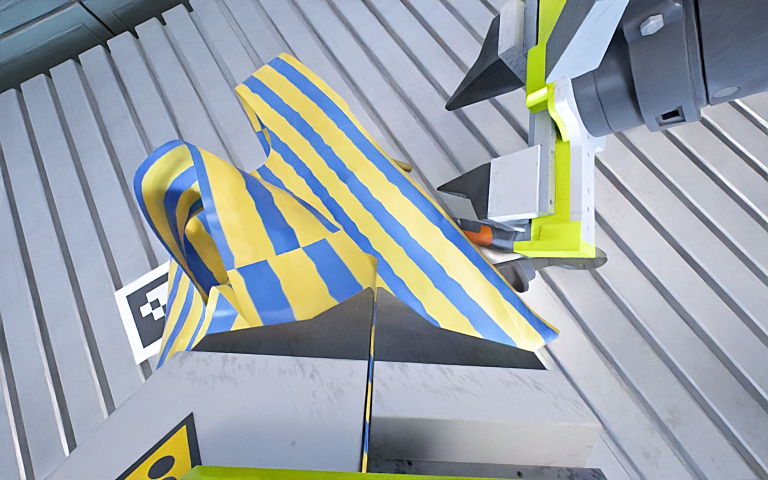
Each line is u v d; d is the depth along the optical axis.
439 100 0.283
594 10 0.094
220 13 0.333
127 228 0.268
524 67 0.179
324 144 0.239
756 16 0.086
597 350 0.227
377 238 0.211
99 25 0.470
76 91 0.316
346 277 0.124
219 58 0.331
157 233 0.134
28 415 0.230
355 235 0.224
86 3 0.442
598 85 0.120
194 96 0.304
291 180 0.260
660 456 0.197
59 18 0.440
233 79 0.321
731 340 0.213
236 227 0.120
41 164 0.301
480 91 0.206
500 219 0.155
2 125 0.310
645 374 0.210
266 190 0.144
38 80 0.323
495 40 0.180
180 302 0.179
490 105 0.278
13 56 0.448
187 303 0.172
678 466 0.195
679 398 0.205
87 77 0.320
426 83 0.289
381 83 0.293
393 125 0.279
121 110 0.305
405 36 0.307
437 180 0.261
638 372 0.211
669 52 0.099
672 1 0.092
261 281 0.116
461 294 0.180
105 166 0.288
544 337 0.182
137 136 0.295
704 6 0.093
